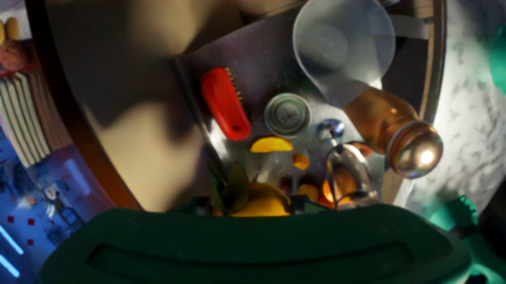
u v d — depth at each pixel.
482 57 0.176
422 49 0.578
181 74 0.337
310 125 0.354
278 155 0.409
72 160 0.170
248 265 0.059
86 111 0.173
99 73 0.194
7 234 1.714
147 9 0.287
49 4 0.112
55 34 0.129
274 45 0.301
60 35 0.135
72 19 0.148
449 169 0.317
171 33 0.356
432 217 0.393
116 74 0.221
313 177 0.410
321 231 0.075
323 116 0.337
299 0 0.849
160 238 0.070
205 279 0.052
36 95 0.140
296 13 0.262
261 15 0.953
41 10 0.099
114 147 0.206
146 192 0.239
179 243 0.068
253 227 0.083
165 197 0.270
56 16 0.125
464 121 0.255
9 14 0.094
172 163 0.303
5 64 0.084
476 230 0.229
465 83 0.222
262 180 0.457
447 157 0.308
